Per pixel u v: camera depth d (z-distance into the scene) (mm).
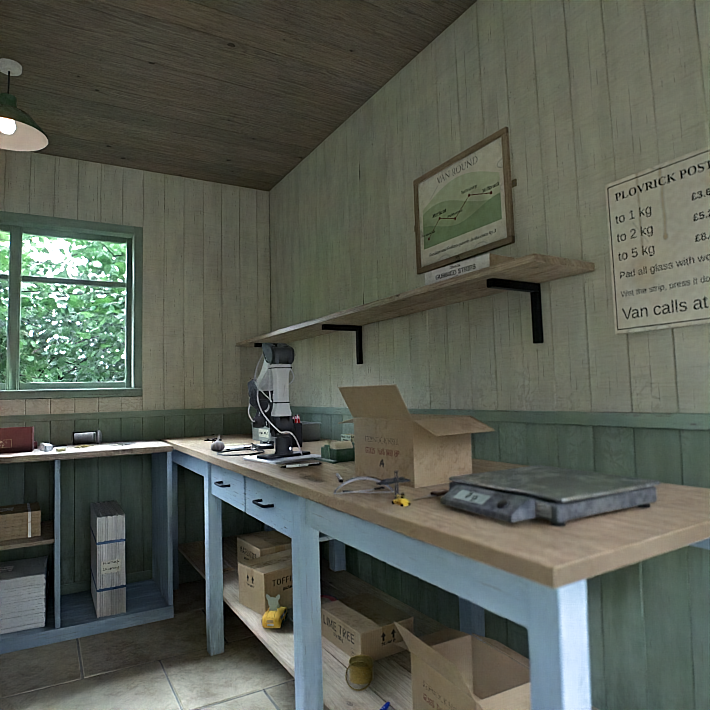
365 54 2145
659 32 1291
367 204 2483
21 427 2573
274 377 2014
